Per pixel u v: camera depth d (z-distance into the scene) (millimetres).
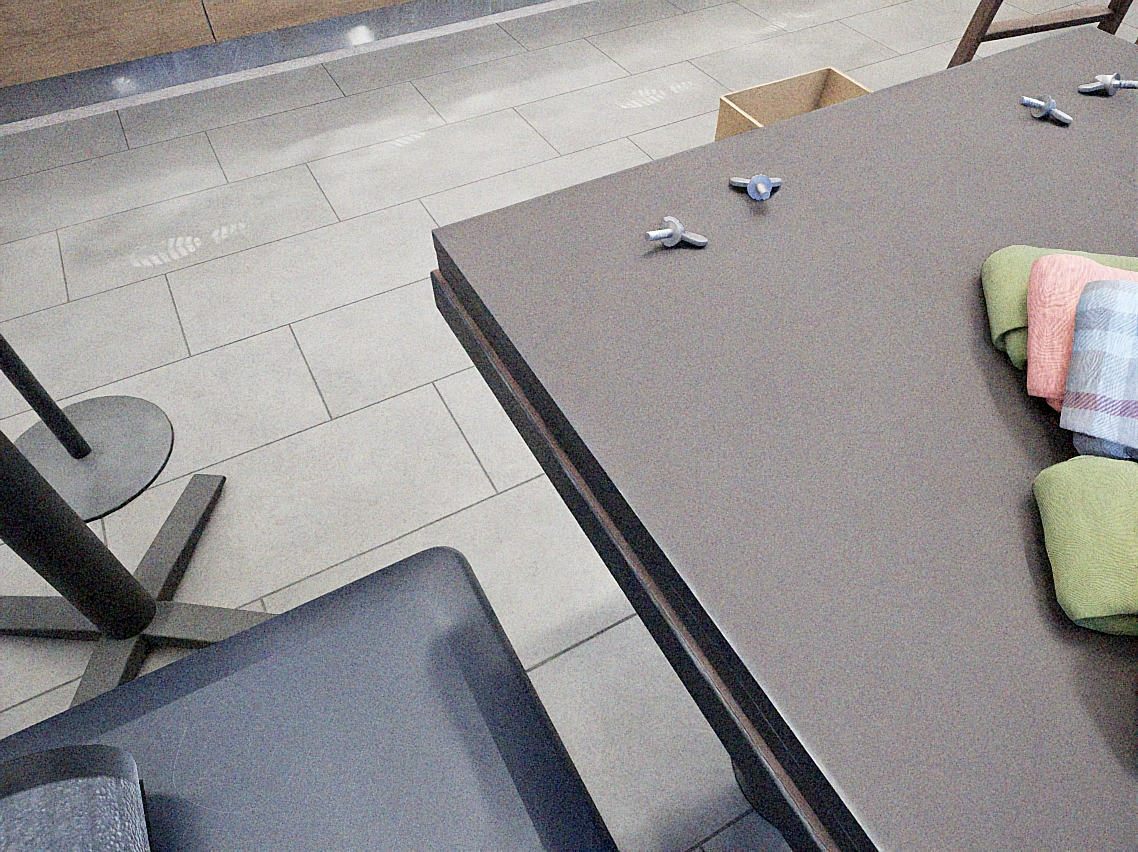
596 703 1067
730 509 331
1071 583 290
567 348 398
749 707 297
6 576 1208
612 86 2269
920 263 442
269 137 2094
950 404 370
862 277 434
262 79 2321
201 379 1489
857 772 260
